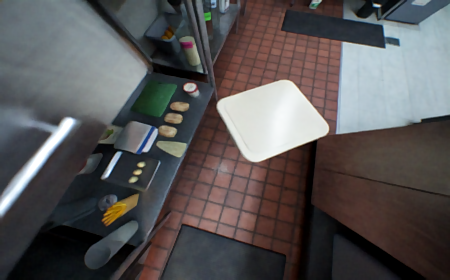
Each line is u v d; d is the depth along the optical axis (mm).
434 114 989
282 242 711
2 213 82
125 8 610
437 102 1025
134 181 554
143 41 760
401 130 415
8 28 79
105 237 560
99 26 122
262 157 357
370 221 414
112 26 583
